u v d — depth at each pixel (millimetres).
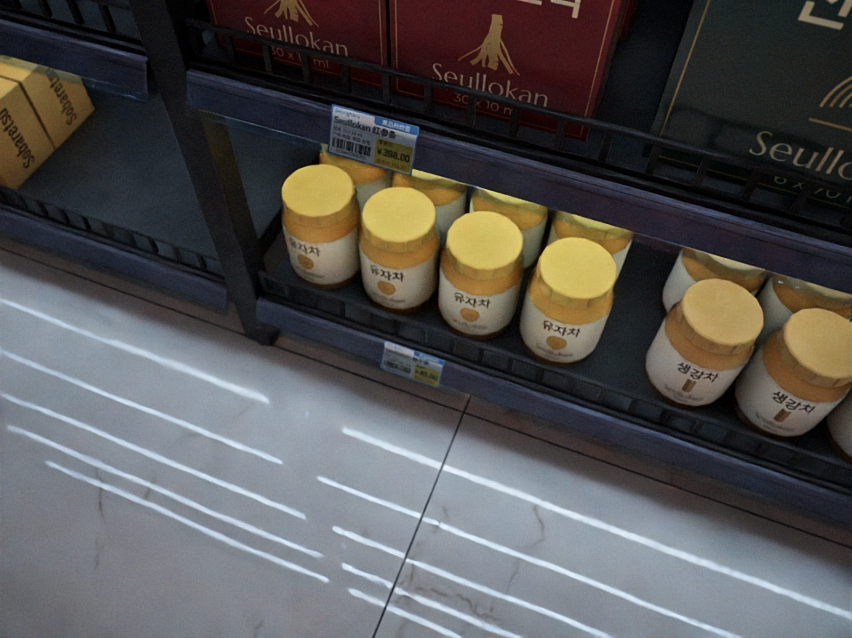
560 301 678
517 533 787
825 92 418
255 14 533
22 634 725
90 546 777
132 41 576
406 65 518
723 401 745
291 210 729
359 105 534
